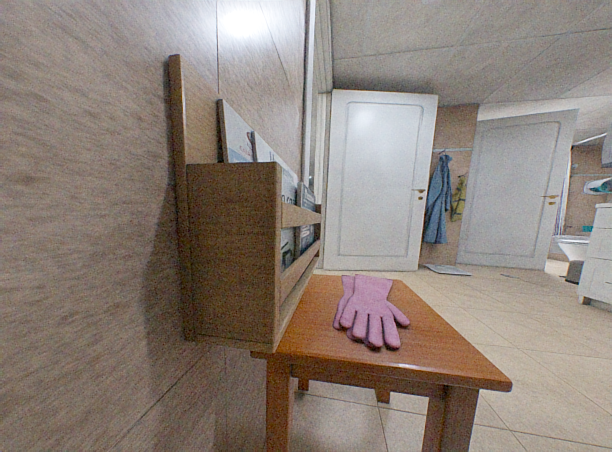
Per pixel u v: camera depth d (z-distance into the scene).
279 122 0.328
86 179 0.083
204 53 0.147
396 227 1.515
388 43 1.088
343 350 0.193
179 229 0.130
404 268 1.563
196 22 0.138
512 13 0.915
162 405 0.129
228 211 0.122
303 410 0.411
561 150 1.567
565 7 0.884
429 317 0.264
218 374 0.192
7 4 0.062
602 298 0.911
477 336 0.696
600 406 0.437
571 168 2.364
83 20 0.080
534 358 0.589
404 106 1.398
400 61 1.207
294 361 0.187
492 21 0.953
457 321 0.798
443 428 0.190
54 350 0.077
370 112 1.389
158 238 0.119
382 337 0.215
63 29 0.074
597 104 1.586
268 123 0.281
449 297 1.052
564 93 1.458
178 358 0.140
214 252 0.128
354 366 0.178
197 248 0.130
